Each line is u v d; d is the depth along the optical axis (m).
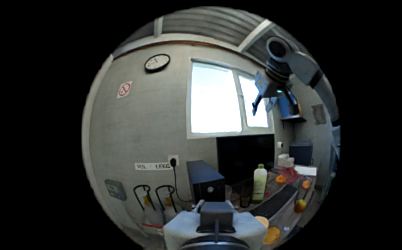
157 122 0.509
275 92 0.165
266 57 0.873
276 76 0.122
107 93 0.302
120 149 0.392
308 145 0.684
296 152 0.863
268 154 0.551
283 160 0.749
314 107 0.650
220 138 0.457
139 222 0.330
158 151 0.503
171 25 0.327
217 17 0.273
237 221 0.061
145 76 0.462
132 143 0.437
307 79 0.052
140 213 0.371
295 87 0.986
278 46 0.054
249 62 0.871
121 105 0.396
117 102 0.375
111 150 0.352
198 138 0.598
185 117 0.573
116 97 0.365
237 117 0.812
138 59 0.405
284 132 1.006
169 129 0.535
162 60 0.484
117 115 0.384
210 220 0.055
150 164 0.475
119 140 0.392
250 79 0.883
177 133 0.552
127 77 0.390
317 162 0.640
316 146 0.709
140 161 0.452
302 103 0.939
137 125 0.456
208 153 0.614
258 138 0.526
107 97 0.311
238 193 0.494
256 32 0.378
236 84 0.792
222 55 0.719
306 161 0.667
